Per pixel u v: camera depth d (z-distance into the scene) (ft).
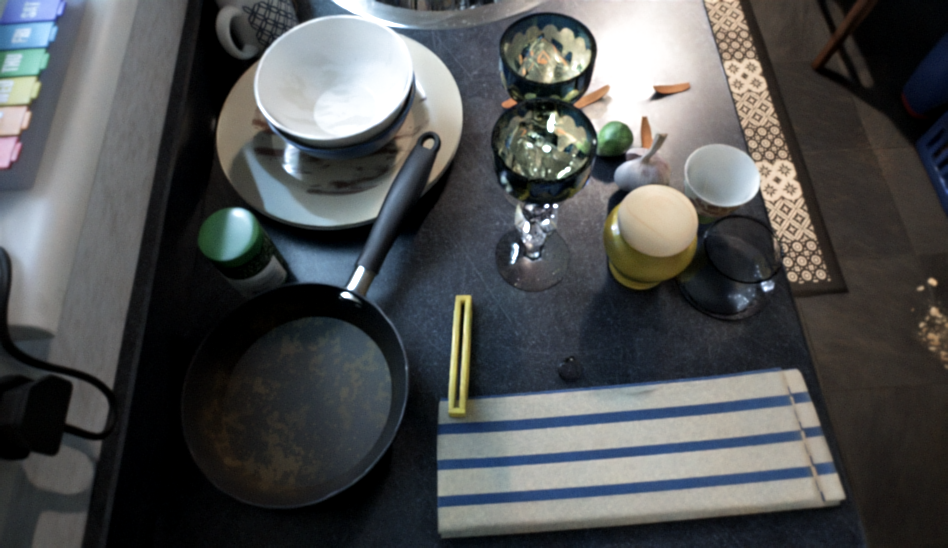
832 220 5.473
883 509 4.463
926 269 5.243
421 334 2.014
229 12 2.275
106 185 1.768
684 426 1.829
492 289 2.073
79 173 1.472
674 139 2.305
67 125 1.497
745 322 1.992
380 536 1.760
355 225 2.106
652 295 2.043
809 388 1.894
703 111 2.355
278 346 1.995
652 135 2.316
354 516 1.785
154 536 1.782
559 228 2.162
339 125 2.206
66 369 1.429
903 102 5.955
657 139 2.048
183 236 2.080
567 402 1.866
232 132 2.276
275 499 1.715
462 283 2.086
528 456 1.807
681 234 1.736
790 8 6.565
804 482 1.737
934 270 5.236
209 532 1.781
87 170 1.498
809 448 1.789
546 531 1.750
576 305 2.037
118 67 1.662
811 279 5.232
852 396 4.813
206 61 2.361
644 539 1.732
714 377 1.886
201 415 1.839
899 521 4.426
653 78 2.432
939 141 5.453
